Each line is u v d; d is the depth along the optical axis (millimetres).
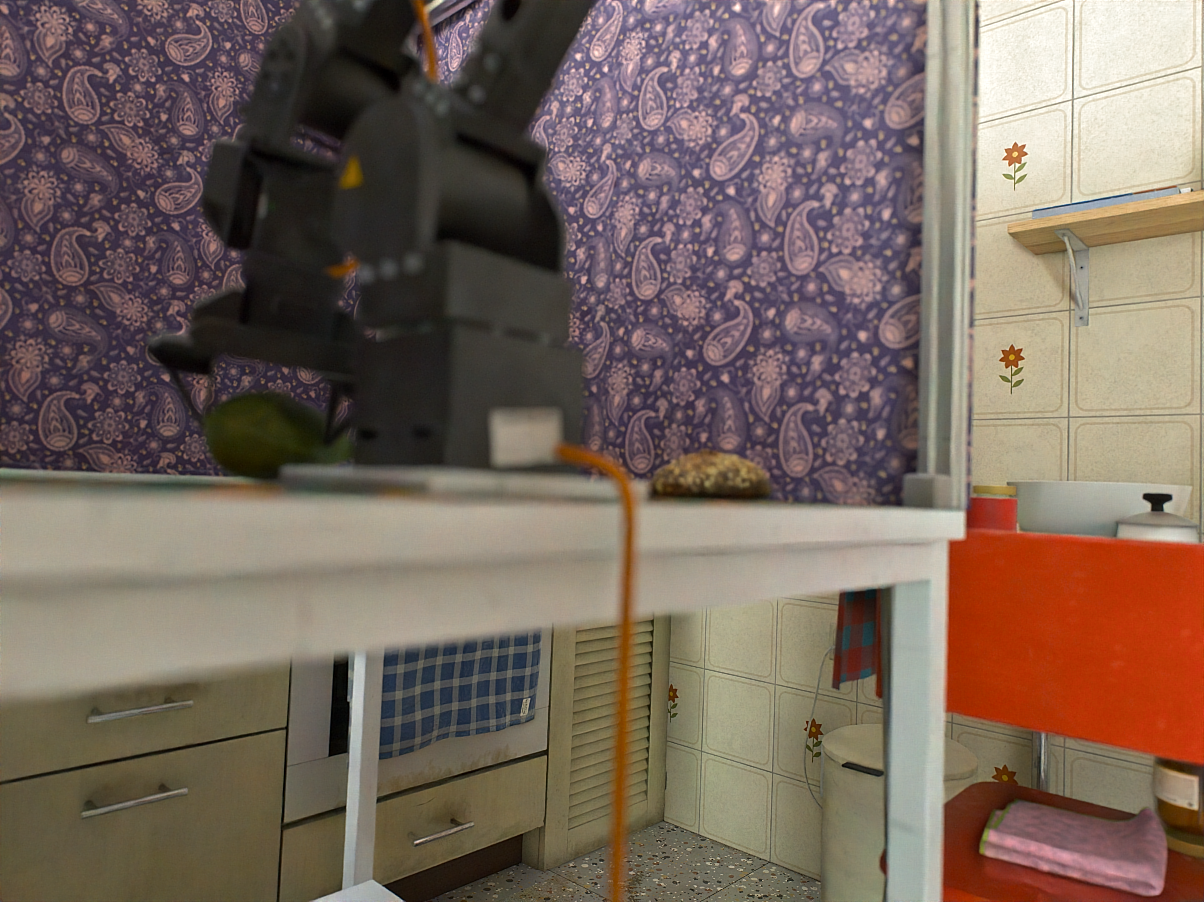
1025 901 811
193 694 1263
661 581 427
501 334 385
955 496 684
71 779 1144
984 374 1639
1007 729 1570
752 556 487
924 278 707
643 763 2049
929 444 695
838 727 1799
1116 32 1519
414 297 388
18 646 228
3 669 225
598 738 1925
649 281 977
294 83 482
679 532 421
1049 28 1597
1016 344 1602
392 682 1434
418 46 1358
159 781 1227
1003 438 1607
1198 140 1423
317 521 280
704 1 941
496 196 429
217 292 531
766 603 1940
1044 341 1568
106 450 1044
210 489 326
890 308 760
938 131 709
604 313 1028
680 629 2104
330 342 522
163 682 1232
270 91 495
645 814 2044
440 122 398
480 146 427
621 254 1008
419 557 310
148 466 1089
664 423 948
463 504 324
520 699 1649
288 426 535
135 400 1075
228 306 521
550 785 1809
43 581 225
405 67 517
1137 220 1371
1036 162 1598
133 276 1071
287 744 1376
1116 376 1484
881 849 1426
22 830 1103
